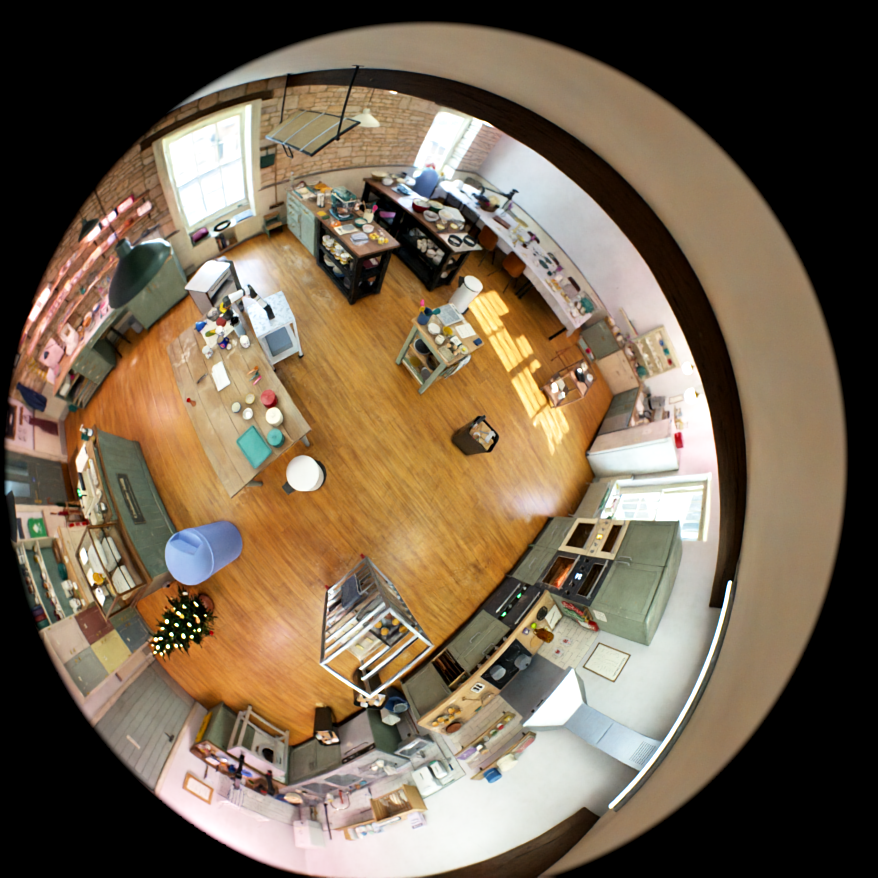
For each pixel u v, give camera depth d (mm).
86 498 592
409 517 2835
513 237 3314
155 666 1015
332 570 2447
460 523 3053
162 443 1801
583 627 2067
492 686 1979
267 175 1426
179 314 1904
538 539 3402
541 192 3003
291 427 1768
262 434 1674
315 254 2614
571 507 3827
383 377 2928
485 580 3086
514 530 3340
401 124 1505
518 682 1986
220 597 1886
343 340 2797
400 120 1400
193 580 1158
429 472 2989
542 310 4359
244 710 1561
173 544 1122
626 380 4418
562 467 3863
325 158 1714
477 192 3441
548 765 823
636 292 3184
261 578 2136
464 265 3740
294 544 2339
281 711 1791
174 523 1780
